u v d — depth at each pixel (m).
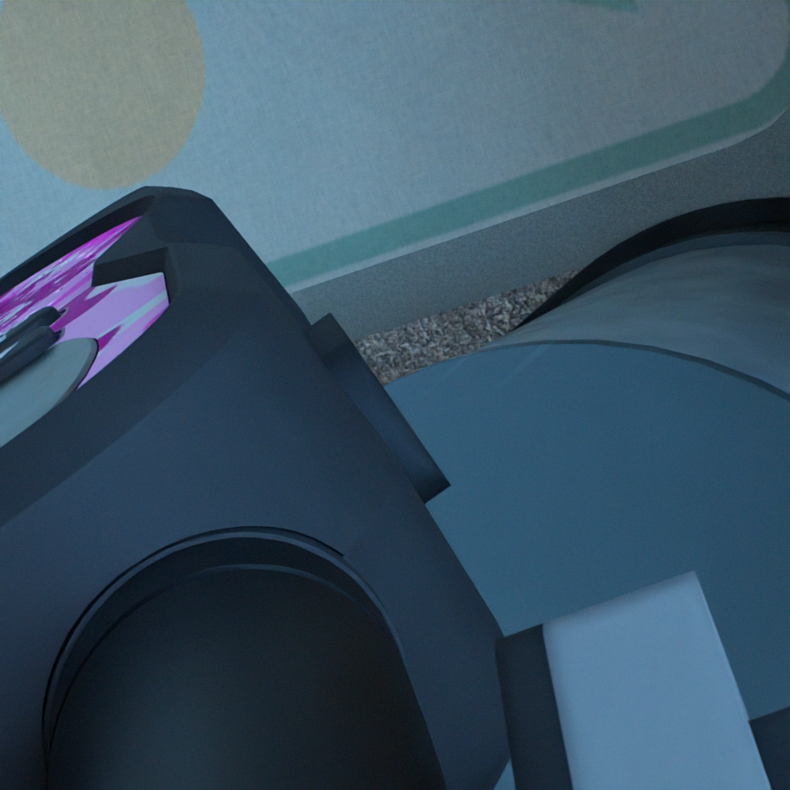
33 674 0.088
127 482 0.089
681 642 0.066
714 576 0.608
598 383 0.610
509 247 0.923
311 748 0.066
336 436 0.097
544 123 0.906
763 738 0.067
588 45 0.893
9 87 0.991
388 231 0.940
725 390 0.597
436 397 0.628
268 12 0.940
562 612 0.627
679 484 0.607
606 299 0.727
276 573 0.085
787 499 0.597
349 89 0.933
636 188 0.897
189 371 0.091
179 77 0.960
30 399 0.104
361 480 0.096
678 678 0.064
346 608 0.084
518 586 0.630
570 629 0.069
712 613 0.611
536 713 0.065
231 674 0.073
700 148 0.885
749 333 0.663
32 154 0.994
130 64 0.968
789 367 0.637
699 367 0.598
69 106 0.982
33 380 0.110
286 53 0.940
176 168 0.969
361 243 0.945
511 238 0.921
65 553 0.088
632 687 0.065
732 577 0.607
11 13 0.984
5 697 0.088
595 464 0.614
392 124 0.929
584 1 0.890
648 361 0.603
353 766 0.066
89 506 0.088
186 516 0.089
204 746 0.067
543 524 0.624
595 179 0.903
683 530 0.609
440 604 0.097
